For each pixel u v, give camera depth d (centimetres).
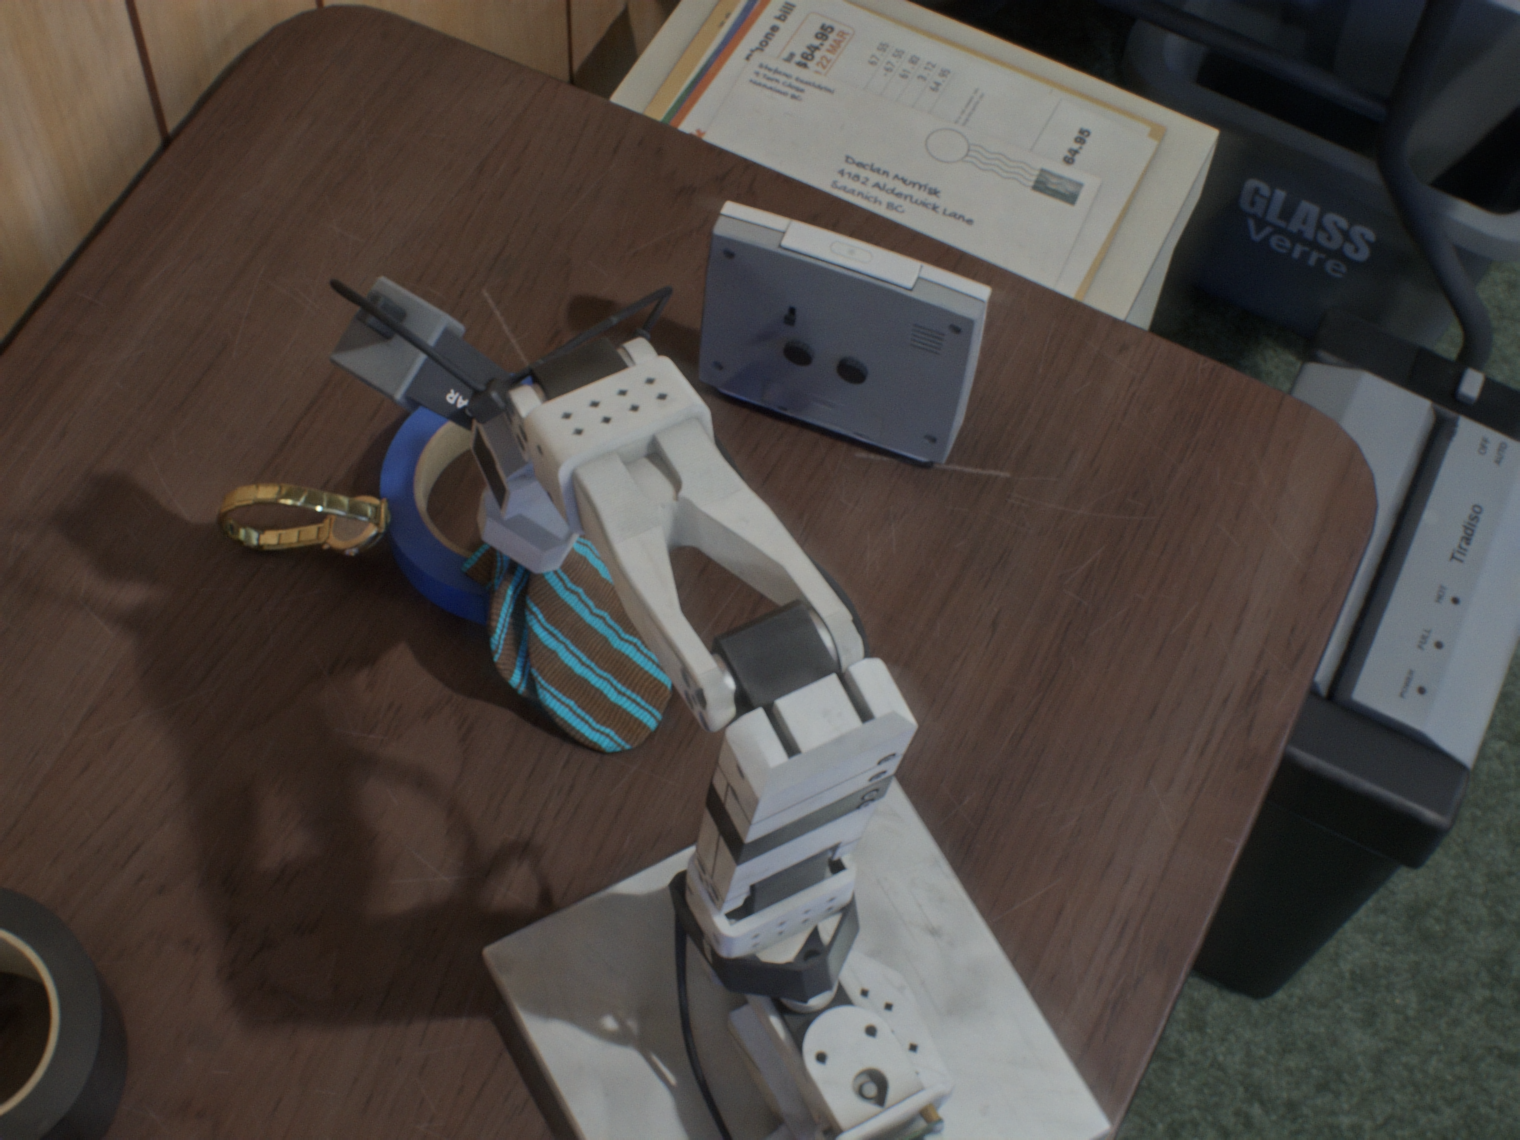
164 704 93.5
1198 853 91.4
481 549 94.2
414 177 107.5
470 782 92.2
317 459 99.6
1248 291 193.1
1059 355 103.3
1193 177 139.6
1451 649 133.4
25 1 94.9
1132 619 96.6
